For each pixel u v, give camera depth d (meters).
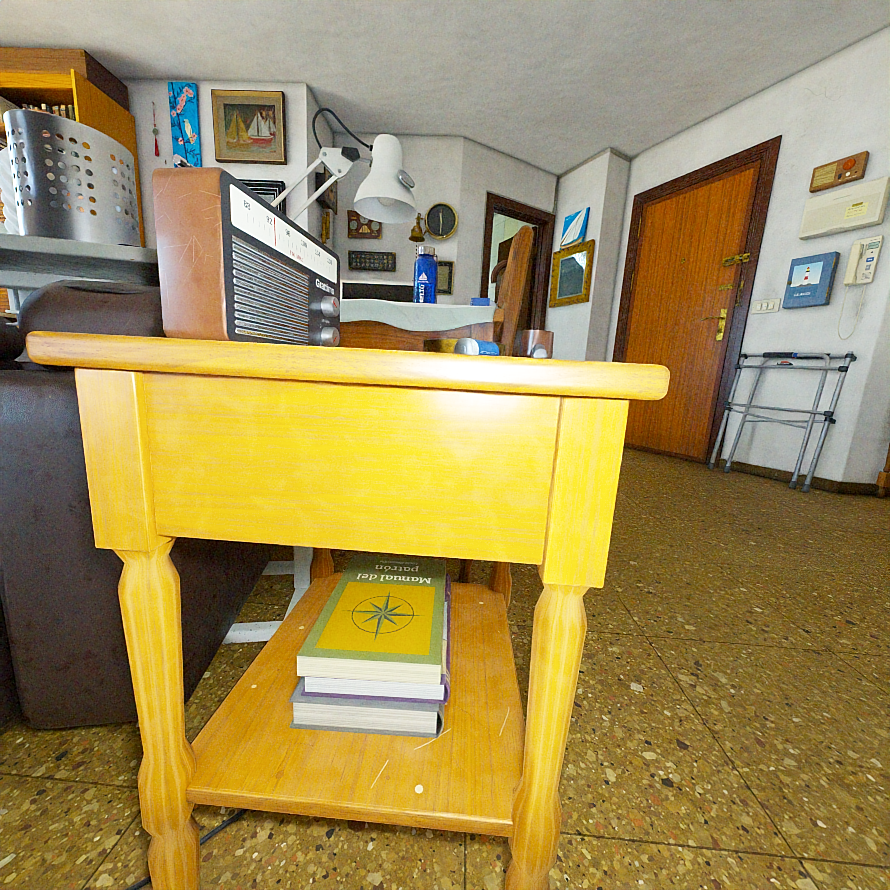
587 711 0.649
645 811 0.501
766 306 2.468
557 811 0.297
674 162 2.947
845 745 0.613
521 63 2.346
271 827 0.461
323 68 2.473
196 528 0.267
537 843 0.292
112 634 0.434
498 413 0.241
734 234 2.621
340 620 0.423
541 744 0.282
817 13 1.936
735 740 0.611
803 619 0.951
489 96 2.637
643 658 0.783
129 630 0.280
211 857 0.430
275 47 2.331
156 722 0.298
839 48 2.123
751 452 2.584
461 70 2.426
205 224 0.261
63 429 0.387
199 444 0.256
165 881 0.323
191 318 0.274
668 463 2.806
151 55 2.447
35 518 0.398
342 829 0.463
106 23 2.230
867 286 2.085
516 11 2.015
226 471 0.258
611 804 0.507
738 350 2.609
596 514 0.243
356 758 0.352
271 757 0.349
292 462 0.254
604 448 0.235
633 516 1.628
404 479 0.252
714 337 2.755
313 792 0.322
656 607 0.966
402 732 0.377
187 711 0.607
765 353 2.441
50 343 0.226
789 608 0.996
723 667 0.770
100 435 0.251
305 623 0.533
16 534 0.398
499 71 2.417
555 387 0.215
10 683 0.444
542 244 3.718
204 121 2.688
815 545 1.425
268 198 2.741
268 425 0.251
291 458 0.254
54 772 0.508
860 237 2.100
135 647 0.282
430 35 2.188
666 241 3.026
